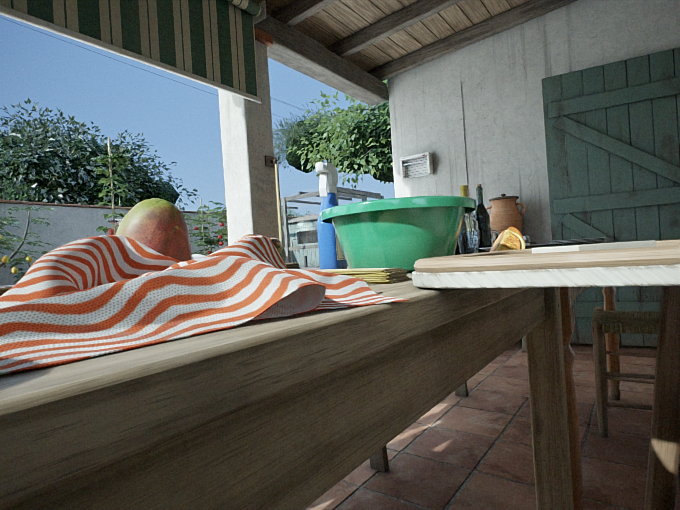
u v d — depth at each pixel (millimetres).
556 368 825
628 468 1437
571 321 904
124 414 131
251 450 220
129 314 209
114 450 128
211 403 157
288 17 3020
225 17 2508
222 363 162
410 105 4070
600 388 1671
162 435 141
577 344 3218
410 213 609
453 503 1303
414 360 373
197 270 242
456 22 3486
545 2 3222
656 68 2896
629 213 2992
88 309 202
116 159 4363
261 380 177
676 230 2873
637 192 2950
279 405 238
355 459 294
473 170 3735
